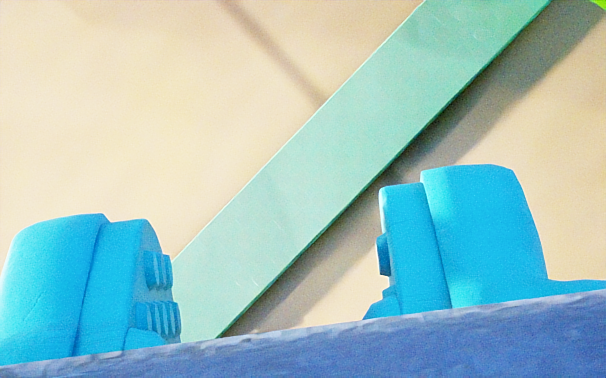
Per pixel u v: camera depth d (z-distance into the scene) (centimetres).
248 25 31.2
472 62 29.6
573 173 29.2
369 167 30.1
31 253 12.5
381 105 30.1
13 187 32.5
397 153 29.9
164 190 31.5
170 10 31.7
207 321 30.9
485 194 12.3
